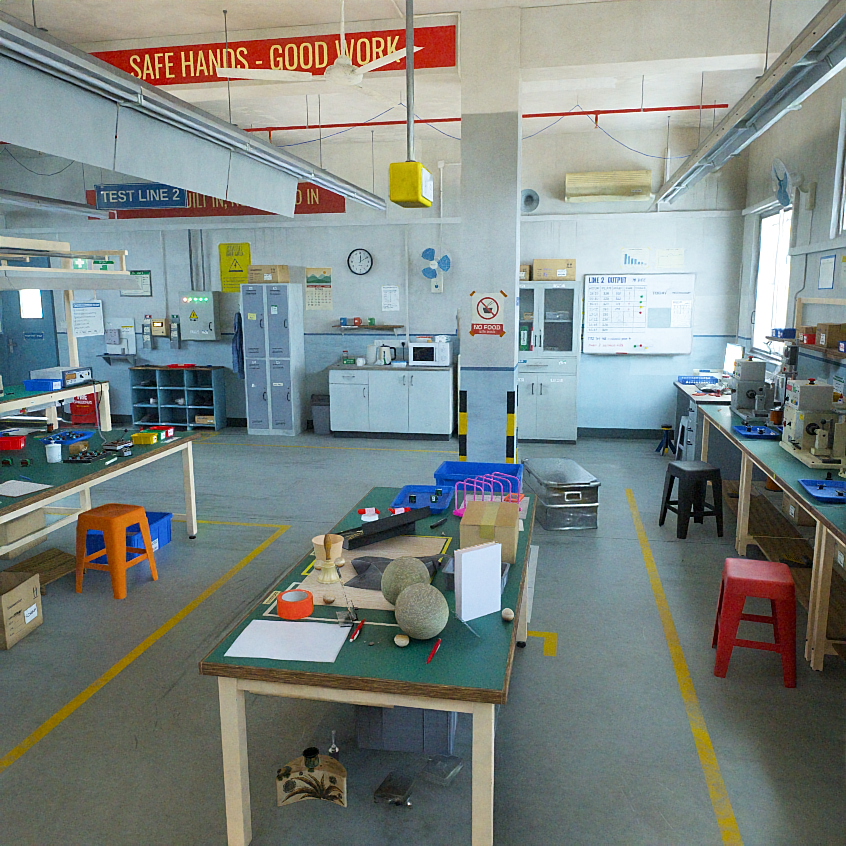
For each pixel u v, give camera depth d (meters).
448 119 6.201
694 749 2.781
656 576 4.461
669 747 2.794
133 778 2.636
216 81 4.969
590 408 8.629
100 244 9.449
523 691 3.191
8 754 2.777
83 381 4.928
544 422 8.310
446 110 7.095
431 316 8.797
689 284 8.170
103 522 4.161
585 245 8.323
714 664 3.410
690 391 7.011
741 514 4.771
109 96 3.491
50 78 3.156
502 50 4.569
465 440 5.042
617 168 8.118
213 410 9.533
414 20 4.665
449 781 2.304
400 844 2.057
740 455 6.469
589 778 2.620
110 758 2.750
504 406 4.956
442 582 2.451
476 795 1.881
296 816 2.169
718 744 2.810
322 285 8.982
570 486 5.270
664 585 4.325
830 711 3.025
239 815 2.031
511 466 4.772
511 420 4.957
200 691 3.208
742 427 5.052
